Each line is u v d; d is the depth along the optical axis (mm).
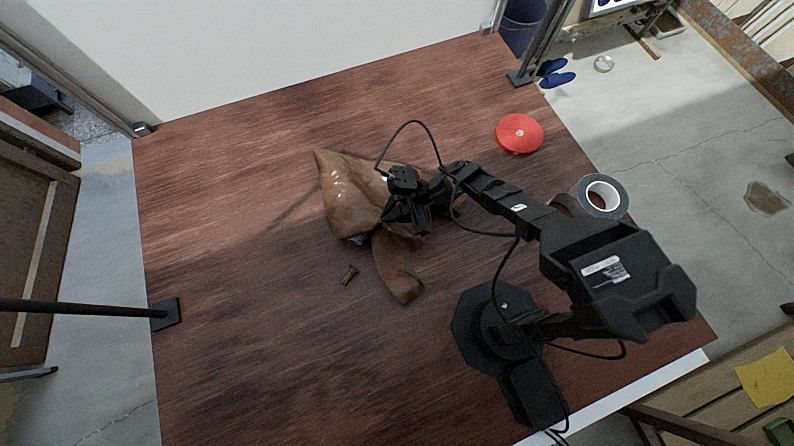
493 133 855
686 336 666
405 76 928
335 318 674
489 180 453
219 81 814
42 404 1320
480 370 630
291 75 882
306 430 598
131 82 731
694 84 2001
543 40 1770
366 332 664
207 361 641
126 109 785
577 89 1978
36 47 604
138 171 803
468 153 830
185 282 699
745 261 1573
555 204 778
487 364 634
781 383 1173
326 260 721
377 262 701
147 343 1411
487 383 630
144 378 1359
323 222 755
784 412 1139
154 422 1299
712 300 1501
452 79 925
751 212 1673
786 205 1690
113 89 729
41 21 572
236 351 648
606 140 1836
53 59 631
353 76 926
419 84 917
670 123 1885
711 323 1462
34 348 1344
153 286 696
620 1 1486
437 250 731
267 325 667
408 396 620
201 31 691
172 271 708
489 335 587
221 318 672
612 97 1956
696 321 677
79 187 1696
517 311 603
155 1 611
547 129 861
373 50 913
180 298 687
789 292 1518
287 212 764
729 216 1663
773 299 1505
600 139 1839
